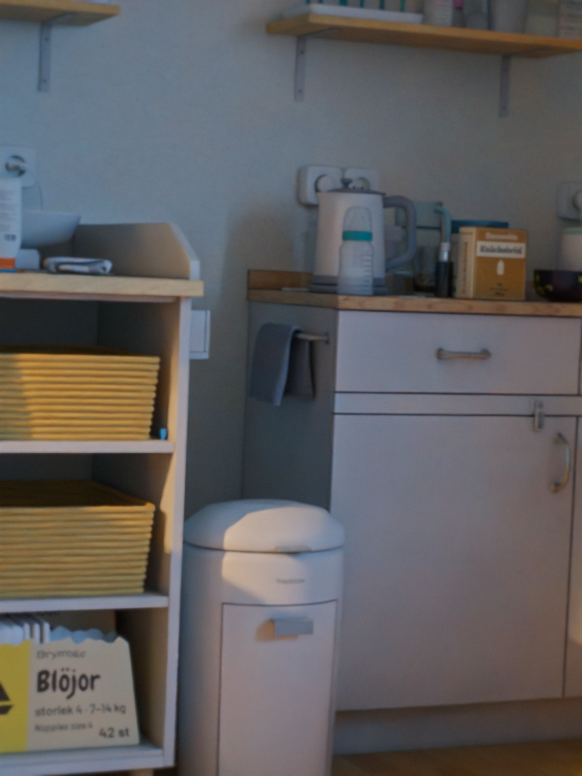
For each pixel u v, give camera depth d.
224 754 3.190
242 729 3.181
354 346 3.477
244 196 3.847
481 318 3.576
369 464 3.507
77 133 3.700
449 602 3.596
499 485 3.619
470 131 4.038
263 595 3.162
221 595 3.171
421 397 3.539
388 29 3.704
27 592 3.044
